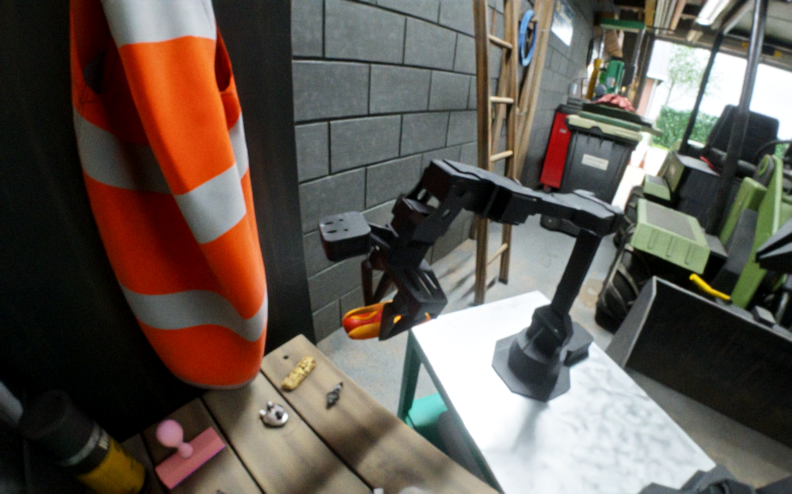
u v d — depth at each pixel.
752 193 0.980
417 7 1.074
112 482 0.259
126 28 0.148
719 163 1.517
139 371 0.397
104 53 0.221
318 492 0.355
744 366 0.857
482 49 1.157
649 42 5.031
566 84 3.201
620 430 0.542
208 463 0.365
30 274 0.248
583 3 2.767
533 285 1.936
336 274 1.343
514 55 1.377
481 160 1.362
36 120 0.211
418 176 1.545
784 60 3.378
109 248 0.252
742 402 0.881
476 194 0.317
